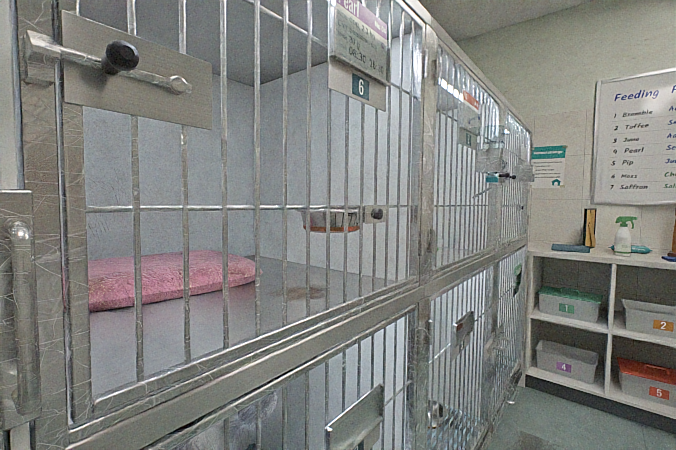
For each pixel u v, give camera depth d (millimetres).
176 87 305
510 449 1538
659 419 1682
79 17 256
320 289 747
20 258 199
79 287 266
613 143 2073
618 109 2052
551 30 2268
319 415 1027
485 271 1261
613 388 1849
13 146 231
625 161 2040
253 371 406
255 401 411
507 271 1574
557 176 2275
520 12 2261
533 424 1713
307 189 475
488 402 1356
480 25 2432
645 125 1976
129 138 881
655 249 1978
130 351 433
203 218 1056
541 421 1737
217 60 955
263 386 423
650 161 1969
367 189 881
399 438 846
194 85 329
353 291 734
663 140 1930
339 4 491
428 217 799
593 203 2144
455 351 991
